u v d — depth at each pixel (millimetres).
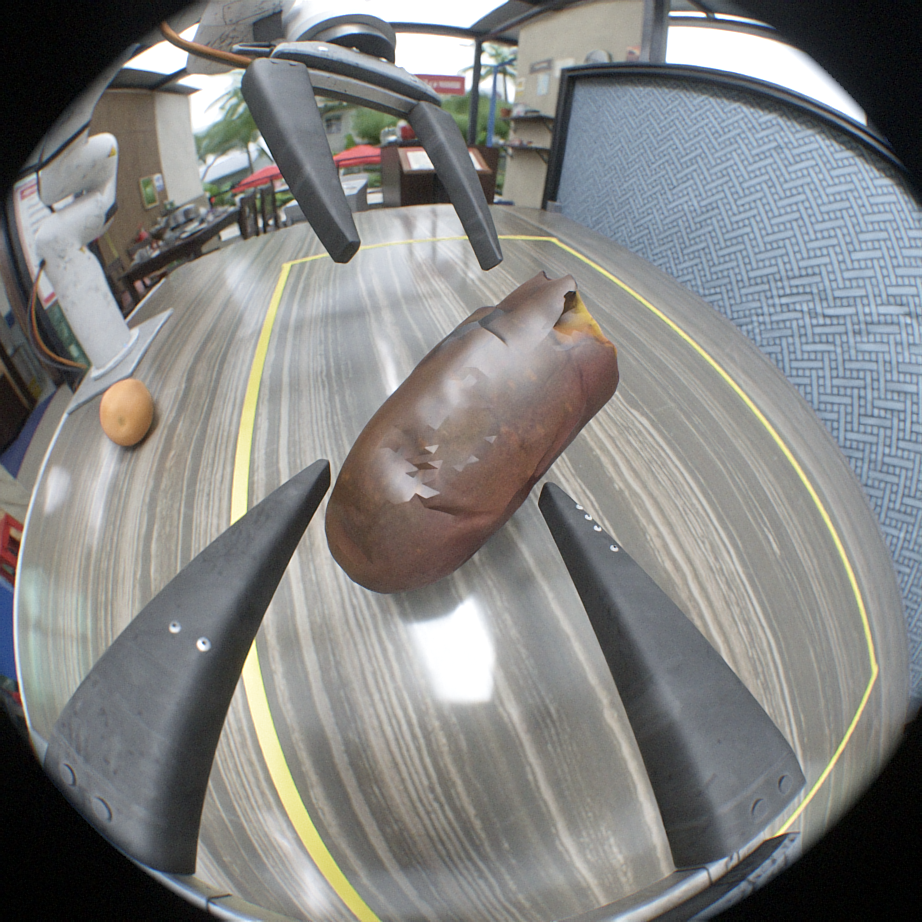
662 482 221
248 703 114
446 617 161
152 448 211
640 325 374
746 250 360
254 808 68
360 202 1133
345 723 119
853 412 240
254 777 84
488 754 114
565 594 171
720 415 278
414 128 119
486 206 131
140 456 204
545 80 1376
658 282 515
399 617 159
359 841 70
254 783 81
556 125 607
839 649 106
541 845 72
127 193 1119
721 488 220
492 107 2485
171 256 1153
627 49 584
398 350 298
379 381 269
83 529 146
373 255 471
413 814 88
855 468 246
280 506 79
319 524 188
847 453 263
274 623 147
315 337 311
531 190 2420
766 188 239
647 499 212
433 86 868
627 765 103
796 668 114
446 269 431
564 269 473
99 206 127
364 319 333
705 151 307
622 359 316
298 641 143
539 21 802
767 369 372
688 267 516
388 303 357
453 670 143
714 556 183
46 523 130
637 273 526
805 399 342
